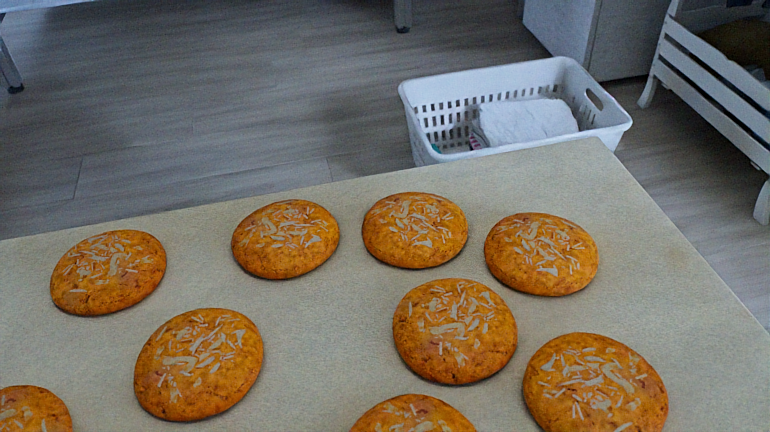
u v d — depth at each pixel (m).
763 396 0.442
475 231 0.582
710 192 1.361
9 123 1.695
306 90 1.761
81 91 1.810
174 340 0.474
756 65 1.336
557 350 0.456
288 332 0.503
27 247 0.591
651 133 1.536
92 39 2.067
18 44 2.062
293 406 0.452
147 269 0.540
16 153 1.586
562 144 0.679
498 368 0.460
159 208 1.399
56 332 0.512
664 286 0.522
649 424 0.414
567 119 1.379
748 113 1.255
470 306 0.486
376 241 0.555
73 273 0.533
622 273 0.535
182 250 0.579
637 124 1.567
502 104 1.435
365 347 0.488
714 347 0.475
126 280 0.526
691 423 0.429
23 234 1.352
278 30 2.059
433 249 0.543
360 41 1.975
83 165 1.535
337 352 0.486
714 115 1.353
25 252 0.586
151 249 0.556
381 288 0.534
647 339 0.483
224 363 0.458
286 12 2.164
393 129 1.596
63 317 0.524
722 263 1.204
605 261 0.546
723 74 1.304
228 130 1.624
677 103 1.631
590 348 0.454
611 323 0.496
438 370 0.454
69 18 2.203
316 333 0.501
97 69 1.908
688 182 1.390
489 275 0.540
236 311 0.521
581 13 1.582
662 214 0.588
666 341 0.481
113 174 1.502
